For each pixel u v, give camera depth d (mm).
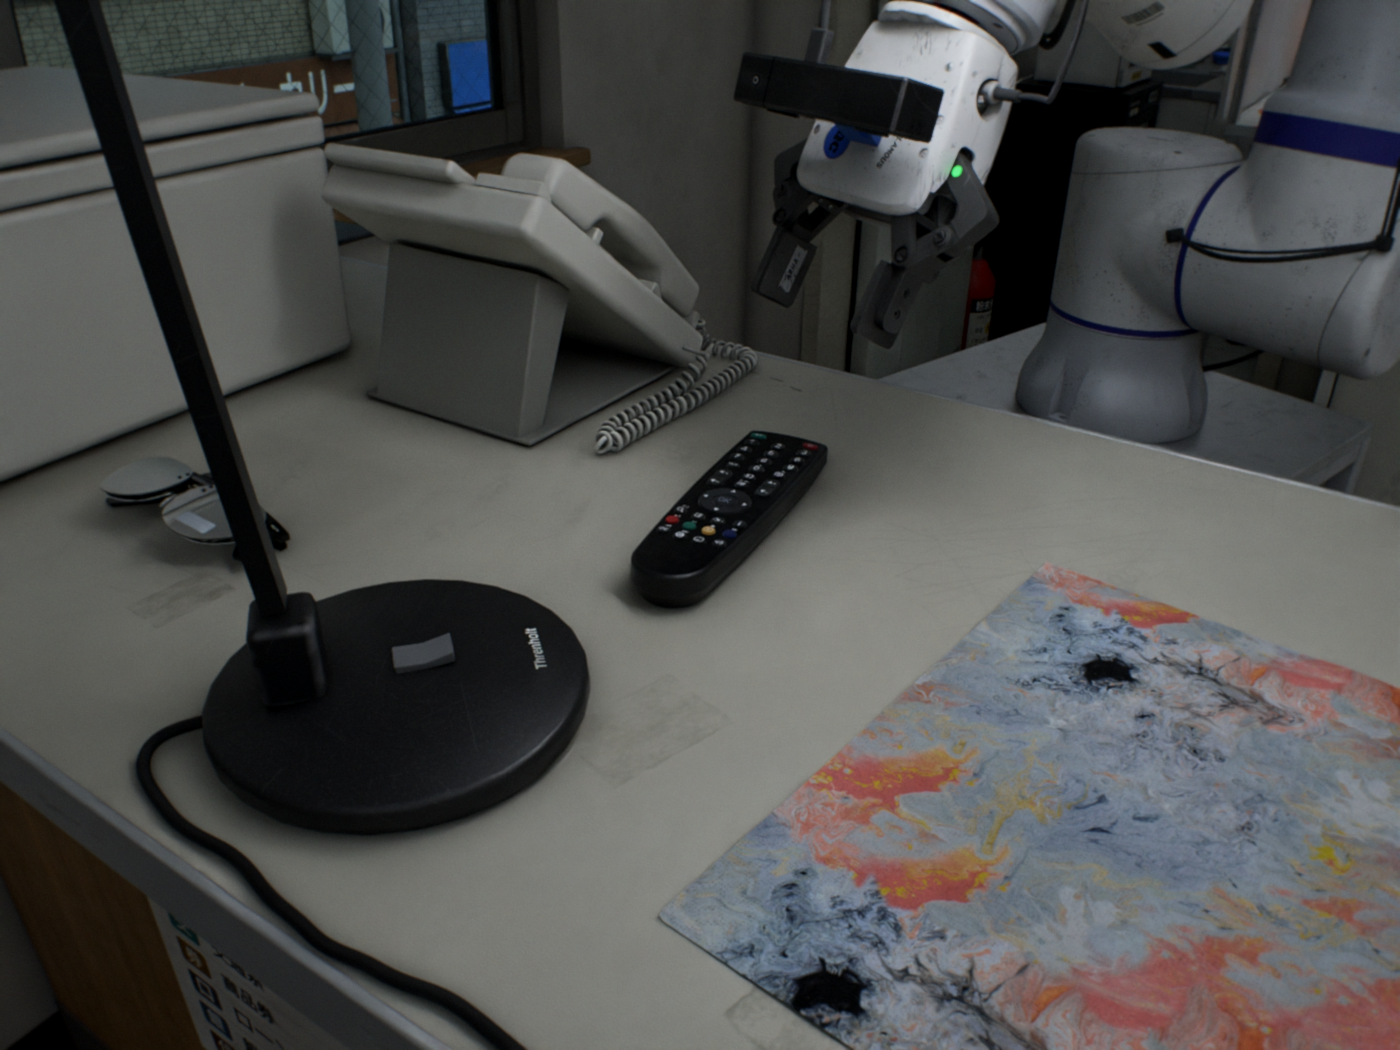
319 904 395
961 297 2914
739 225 2157
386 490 679
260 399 804
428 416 779
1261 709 497
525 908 395
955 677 517
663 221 1936
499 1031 345
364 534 631
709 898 400
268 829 427
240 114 738
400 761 435
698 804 443
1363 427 1153
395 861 414
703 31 1875
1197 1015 355
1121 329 1072
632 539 629
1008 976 370
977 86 550
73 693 499
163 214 375
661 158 1878
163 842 420
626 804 443
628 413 786
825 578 595
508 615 526
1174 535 640
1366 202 875
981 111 571
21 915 1212
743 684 513
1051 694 506
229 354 786
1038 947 381
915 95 507
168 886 418
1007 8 546
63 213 657
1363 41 852
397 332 779
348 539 626
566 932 386
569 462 716
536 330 717
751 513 610
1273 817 435
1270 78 2657
